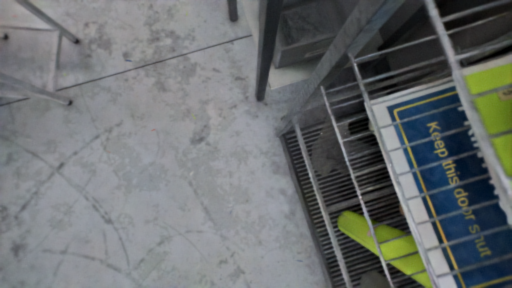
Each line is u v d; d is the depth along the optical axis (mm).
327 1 1202
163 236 1253
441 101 511
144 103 1328
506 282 474
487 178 495
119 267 1235
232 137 1312
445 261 477
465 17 836
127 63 1352
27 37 1364
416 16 914
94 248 1244
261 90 1148
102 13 1383
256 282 1232
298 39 1133
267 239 1255
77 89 1334
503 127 357
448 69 899
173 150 1302
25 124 1311
